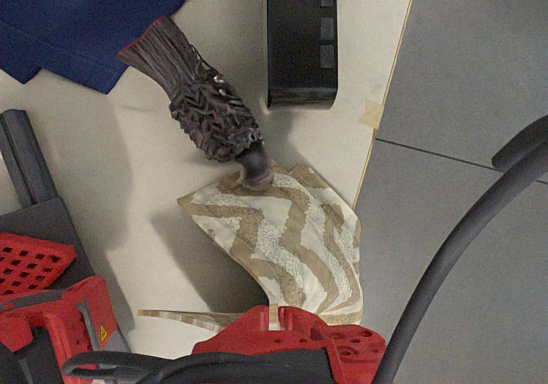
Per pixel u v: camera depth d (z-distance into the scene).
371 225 1.095
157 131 0.306
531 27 1.059
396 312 1.132
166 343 0.327
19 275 0.269
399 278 1.120
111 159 0.306
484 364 1.176
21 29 0.283
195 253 0.320
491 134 1.088
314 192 0.314
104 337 0.239
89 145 0.304
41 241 0.277
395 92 1.056
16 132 0.279
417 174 1.087
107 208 0.310
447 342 1.157
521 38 1.061
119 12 0.289
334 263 0.266
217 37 0.301
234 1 0.298
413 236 1.107
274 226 0.256
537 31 1.062
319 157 0.317
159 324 0.325
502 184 0.064
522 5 1.050
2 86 0.293
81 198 0.308
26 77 0.291
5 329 0.161
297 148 0.315
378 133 1.066
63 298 0.204
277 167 0.300
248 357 0.095
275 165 0.301
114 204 0.310
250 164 0.278
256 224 0.256
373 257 1.107
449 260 0.076
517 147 0.065
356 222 0.324
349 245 0.326
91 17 0.286
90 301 0.231
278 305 0.221
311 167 0.317
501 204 0.066
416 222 1.103
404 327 0.083
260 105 0.309
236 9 0.299
